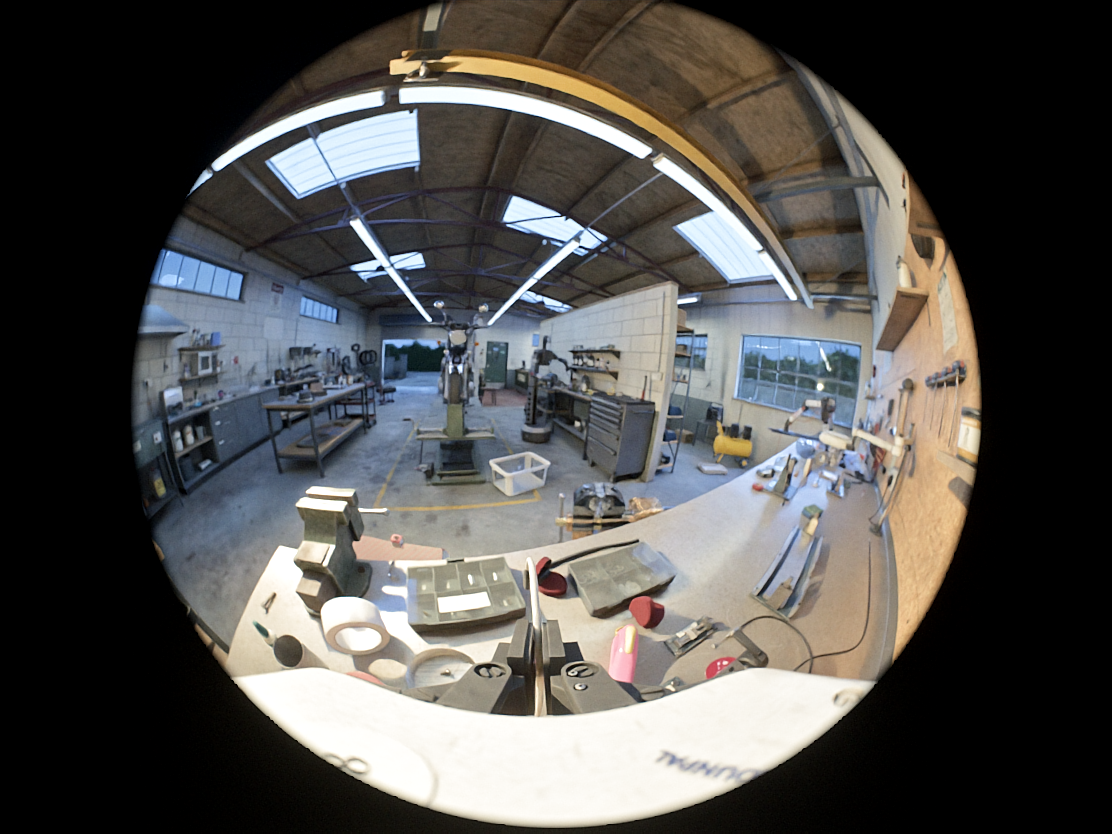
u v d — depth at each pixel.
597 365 3.501
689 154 0.589
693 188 1.026
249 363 1.735
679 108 0.738
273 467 1.529
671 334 2.405
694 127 0.897
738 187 0.739
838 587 0.181
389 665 0.152
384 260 2.410
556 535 1.738
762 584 0.294
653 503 1.496
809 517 0.471
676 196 2.024
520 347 10.427
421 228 3.261
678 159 1.414
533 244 4.383
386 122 0.749
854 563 0.208
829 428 1.483
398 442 3.196
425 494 2.043
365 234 1.619
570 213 2.939
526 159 1.866
